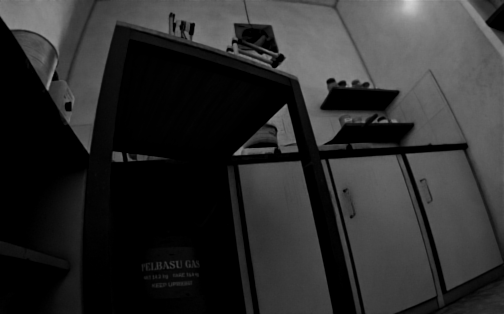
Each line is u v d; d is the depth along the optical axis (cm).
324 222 57.6
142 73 63.1
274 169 118.2
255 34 236.8
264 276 97.5
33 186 88.2
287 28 259.6
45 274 76.0
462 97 152.0
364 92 205.4
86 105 180.6
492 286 105.8
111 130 40.0
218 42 232.3
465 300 100.6
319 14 283.6
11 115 62.5
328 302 96.9
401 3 194.0
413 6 181.9
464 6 110.9
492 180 133.2
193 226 159.6
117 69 45.1
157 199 142.6
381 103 223.1
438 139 175.1
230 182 113.6
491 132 132.8
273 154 120.0
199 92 73.6
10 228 79.1
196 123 86.7
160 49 53.8
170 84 68.7
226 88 74.1
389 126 193.2
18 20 115.3
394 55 213.1
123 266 113.7
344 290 51.5
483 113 137.3
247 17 256.3
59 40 167.0
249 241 102.5
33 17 128.9
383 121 205.0
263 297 94.0
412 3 182.2
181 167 112.1
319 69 240.7
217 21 245.5
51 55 78.6
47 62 76.3
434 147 142.6
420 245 114.8
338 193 118.9
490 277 115.8
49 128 72.2
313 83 230.9
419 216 123.7
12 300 69.4
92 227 32.6
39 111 64.5
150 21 230.9
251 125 88.2
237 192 112.5
